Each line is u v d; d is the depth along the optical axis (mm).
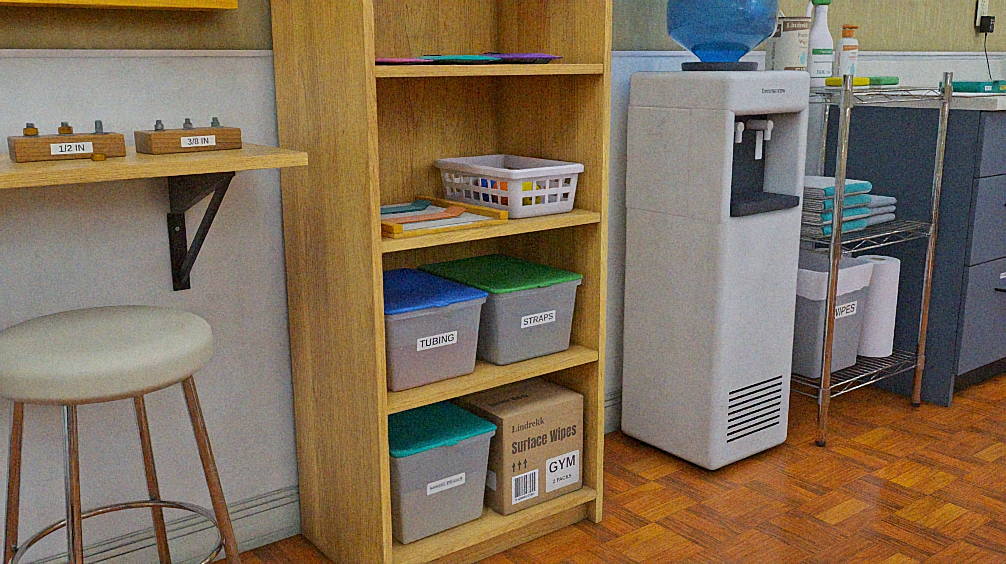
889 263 2679
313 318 1857
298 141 1798
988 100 2570
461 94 2107
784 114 2338
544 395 2045
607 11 1858
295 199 1845
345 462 1834
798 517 2125
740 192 2368
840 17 2958
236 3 1685
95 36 1655
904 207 2807
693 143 2221
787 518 2121
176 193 1737
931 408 2782
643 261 2408
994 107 2560
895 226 2652
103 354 1362
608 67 1885
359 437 1770
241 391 1934
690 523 2100
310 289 1849
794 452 2476
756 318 2322
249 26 1818
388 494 1741
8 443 1520
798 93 2266
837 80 2402
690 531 2065
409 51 2007
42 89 1611
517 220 1858
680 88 2229
